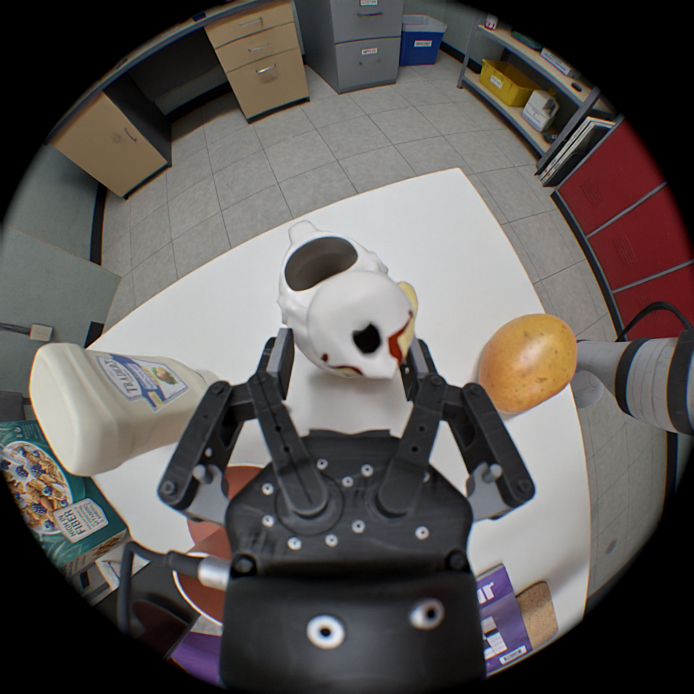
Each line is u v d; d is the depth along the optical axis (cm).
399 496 6.5
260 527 6.4
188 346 21.5
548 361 13.7
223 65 67.1
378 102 107.9
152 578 15.7
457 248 20.7
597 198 66.9
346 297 7.0
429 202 21.4
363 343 10.7
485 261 20.5
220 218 104.9
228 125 113.5
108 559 19.7
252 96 92.6
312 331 7.8
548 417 18.6
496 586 16.1
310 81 114.3
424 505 7.0
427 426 8.7
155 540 19.7
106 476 20.9
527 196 96.5
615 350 19.5
